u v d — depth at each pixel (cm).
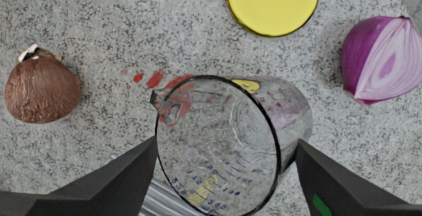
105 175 8.6
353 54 17.7
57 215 5.9
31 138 27.8
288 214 27.2
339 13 21.2
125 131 26.3
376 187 7.4
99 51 24.2
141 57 24.0
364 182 7.8
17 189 30.4
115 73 24.7
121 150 26.9
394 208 5.4
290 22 20.9
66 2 23.2
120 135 26.4
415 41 16.9
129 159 9.9
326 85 23.0
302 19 20.7
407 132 23.4
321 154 10.0
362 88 18.6
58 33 24.1
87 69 24.8
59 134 27.2
